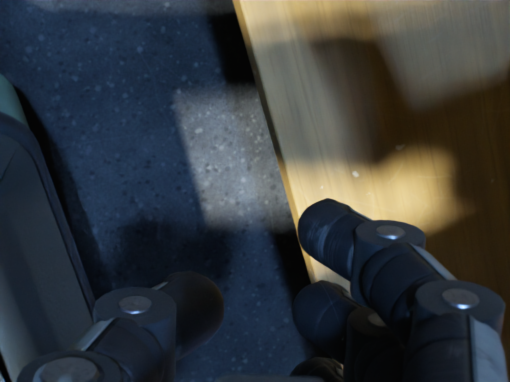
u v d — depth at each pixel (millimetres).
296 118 573
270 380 115
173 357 224
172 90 753
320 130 582
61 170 748
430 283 189
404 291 192
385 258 204
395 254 204
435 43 585
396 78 585
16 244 520
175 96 755
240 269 836
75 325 571
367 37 568
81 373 190
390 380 202
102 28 716
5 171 516
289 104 568
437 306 180
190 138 773
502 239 661
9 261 514
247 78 769
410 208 626
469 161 627
